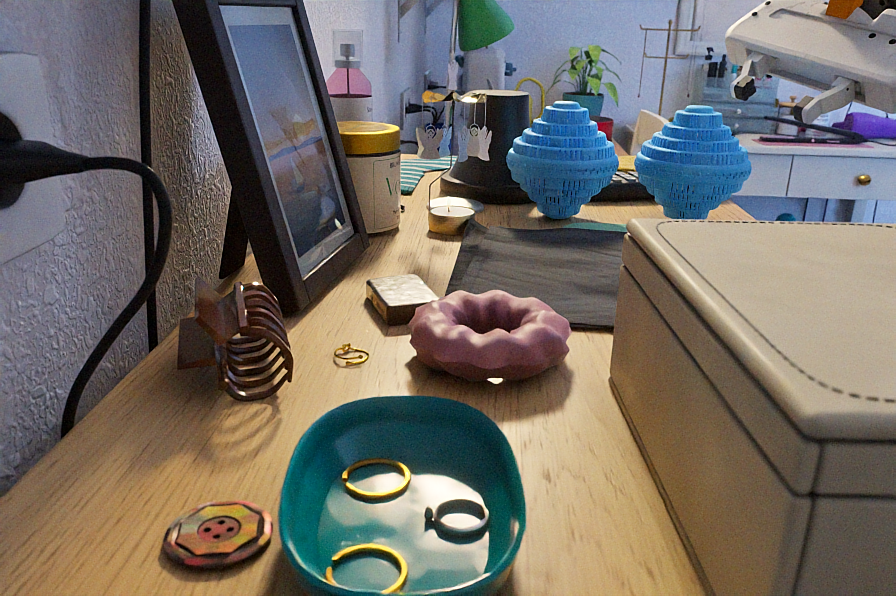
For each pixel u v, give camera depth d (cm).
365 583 25.3
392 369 41.6
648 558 27.5
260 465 32.5
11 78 31.7
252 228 46.5
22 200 32.8
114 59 42.0
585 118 69.6
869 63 67.8
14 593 25.1
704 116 68.2
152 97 46.9
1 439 33.5
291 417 36.4
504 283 54.1
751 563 22.2
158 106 47.8
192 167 53.7
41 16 35.1
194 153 53.9
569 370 42.0
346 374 40.9
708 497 25.8
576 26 258.5
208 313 37.8
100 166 30.8
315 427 30.9
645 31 257.9
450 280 55.1
